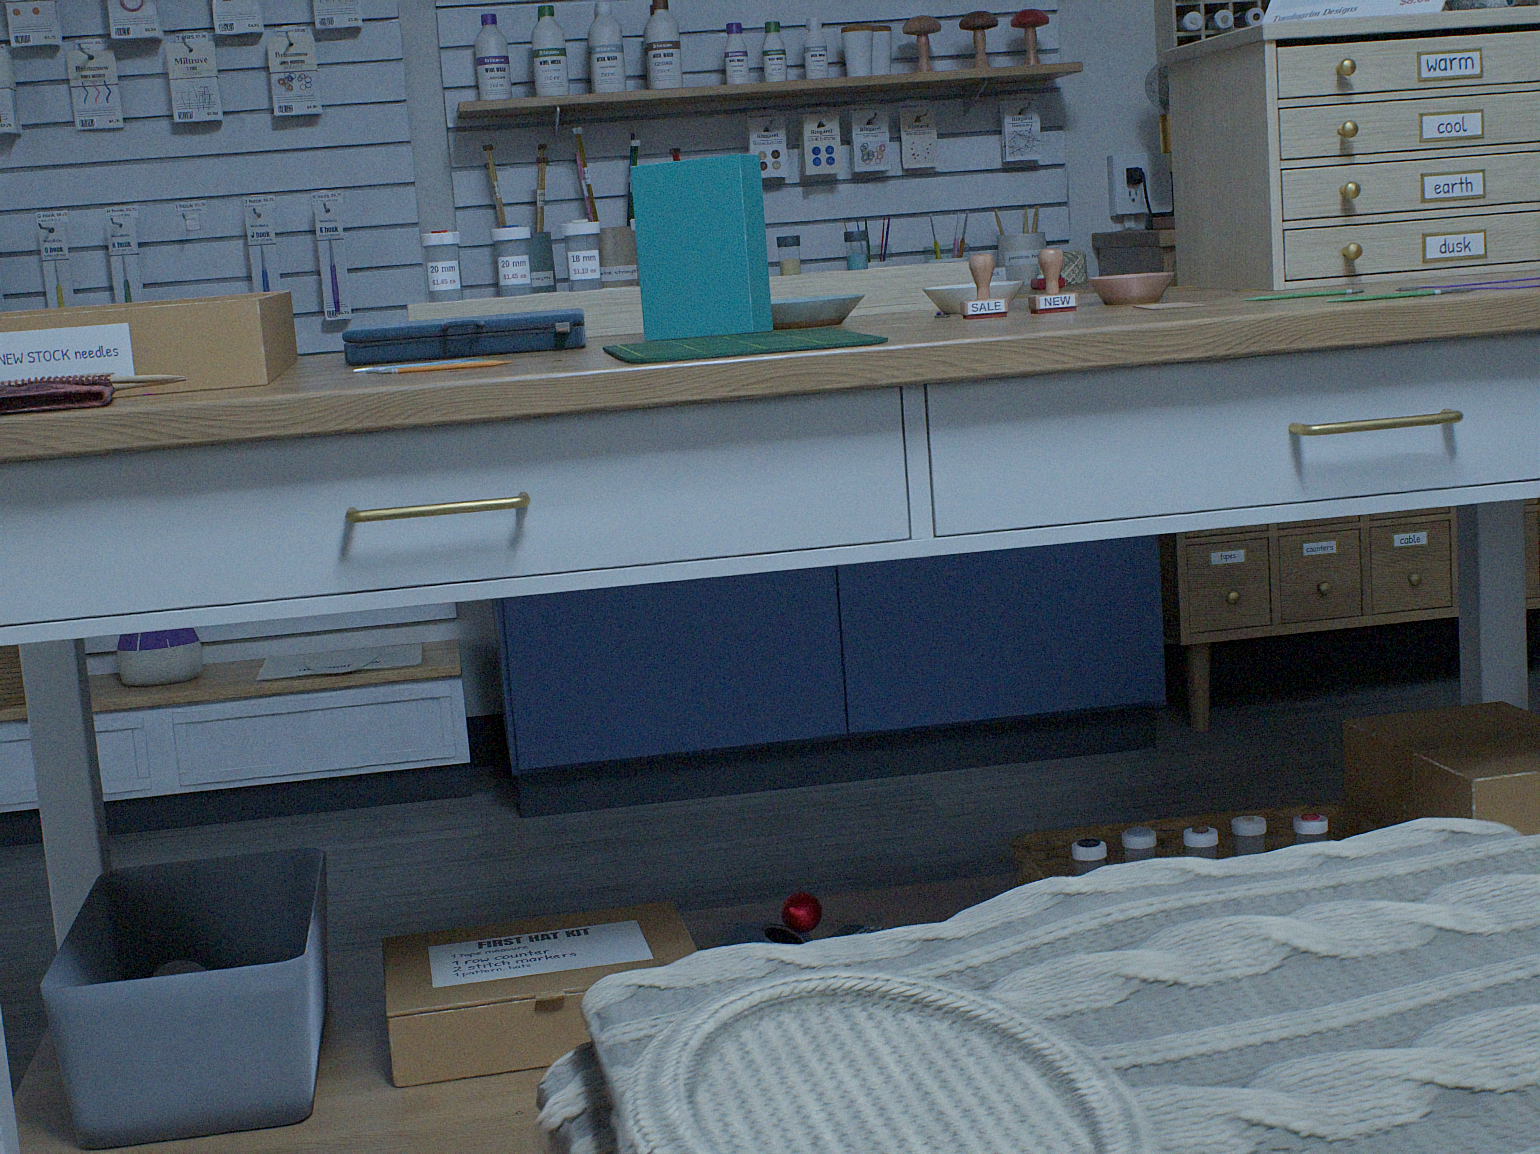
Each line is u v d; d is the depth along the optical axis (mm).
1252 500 1917
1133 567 3973
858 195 4283
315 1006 2098
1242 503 1916
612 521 1833
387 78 4116
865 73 4134
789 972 459
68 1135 2035
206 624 1794
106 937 2287
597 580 1838
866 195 4285
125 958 2336
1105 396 1884
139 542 1777
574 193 4199
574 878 3526
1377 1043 426
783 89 4023
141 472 1769
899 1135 387
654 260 2139
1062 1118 393
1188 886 522
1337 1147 390
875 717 3938
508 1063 2106
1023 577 3944
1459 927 474
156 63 4049
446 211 4185
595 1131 468
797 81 4025
